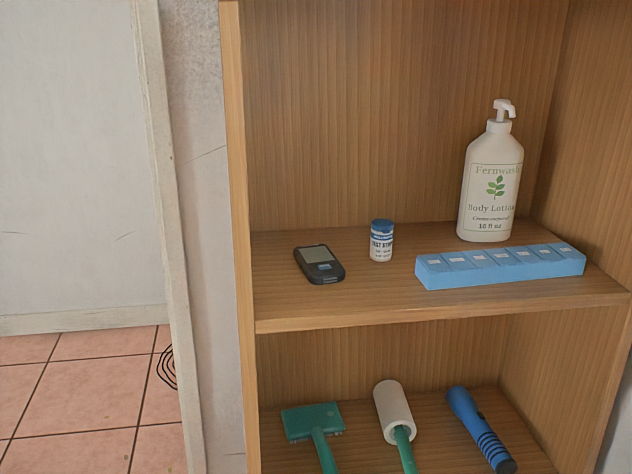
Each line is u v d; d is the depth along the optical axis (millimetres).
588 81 721
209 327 923
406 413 890
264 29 711
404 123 791
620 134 667
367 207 838
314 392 976
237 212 542
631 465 757
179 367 947
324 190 817
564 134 779
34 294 1899
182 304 878
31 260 1846
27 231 1802
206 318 915
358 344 945
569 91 762
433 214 860
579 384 778
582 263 694
